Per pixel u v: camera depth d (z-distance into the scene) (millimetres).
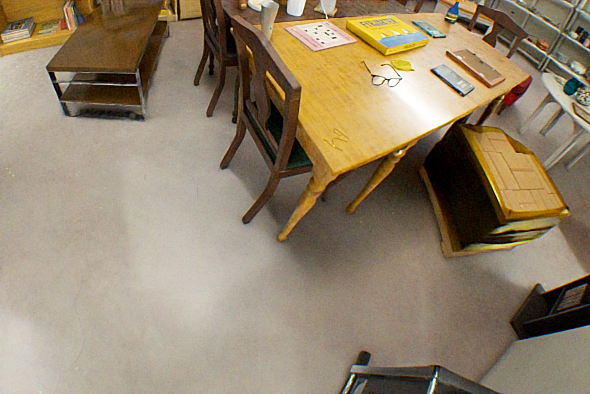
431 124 724
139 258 1109
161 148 1629
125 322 877
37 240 1133
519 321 544
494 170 840
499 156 894
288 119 745
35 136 1680
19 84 2131
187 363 754
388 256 1024
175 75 2200
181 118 1827
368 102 820
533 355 349
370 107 801
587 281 387
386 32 1136
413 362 615
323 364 703
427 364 588
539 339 388
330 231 1175
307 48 1080
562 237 760
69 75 2221
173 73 2222
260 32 781
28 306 874
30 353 714
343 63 999
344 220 1212
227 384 683
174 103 1943
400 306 824
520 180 764
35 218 1227
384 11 1485
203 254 1129
